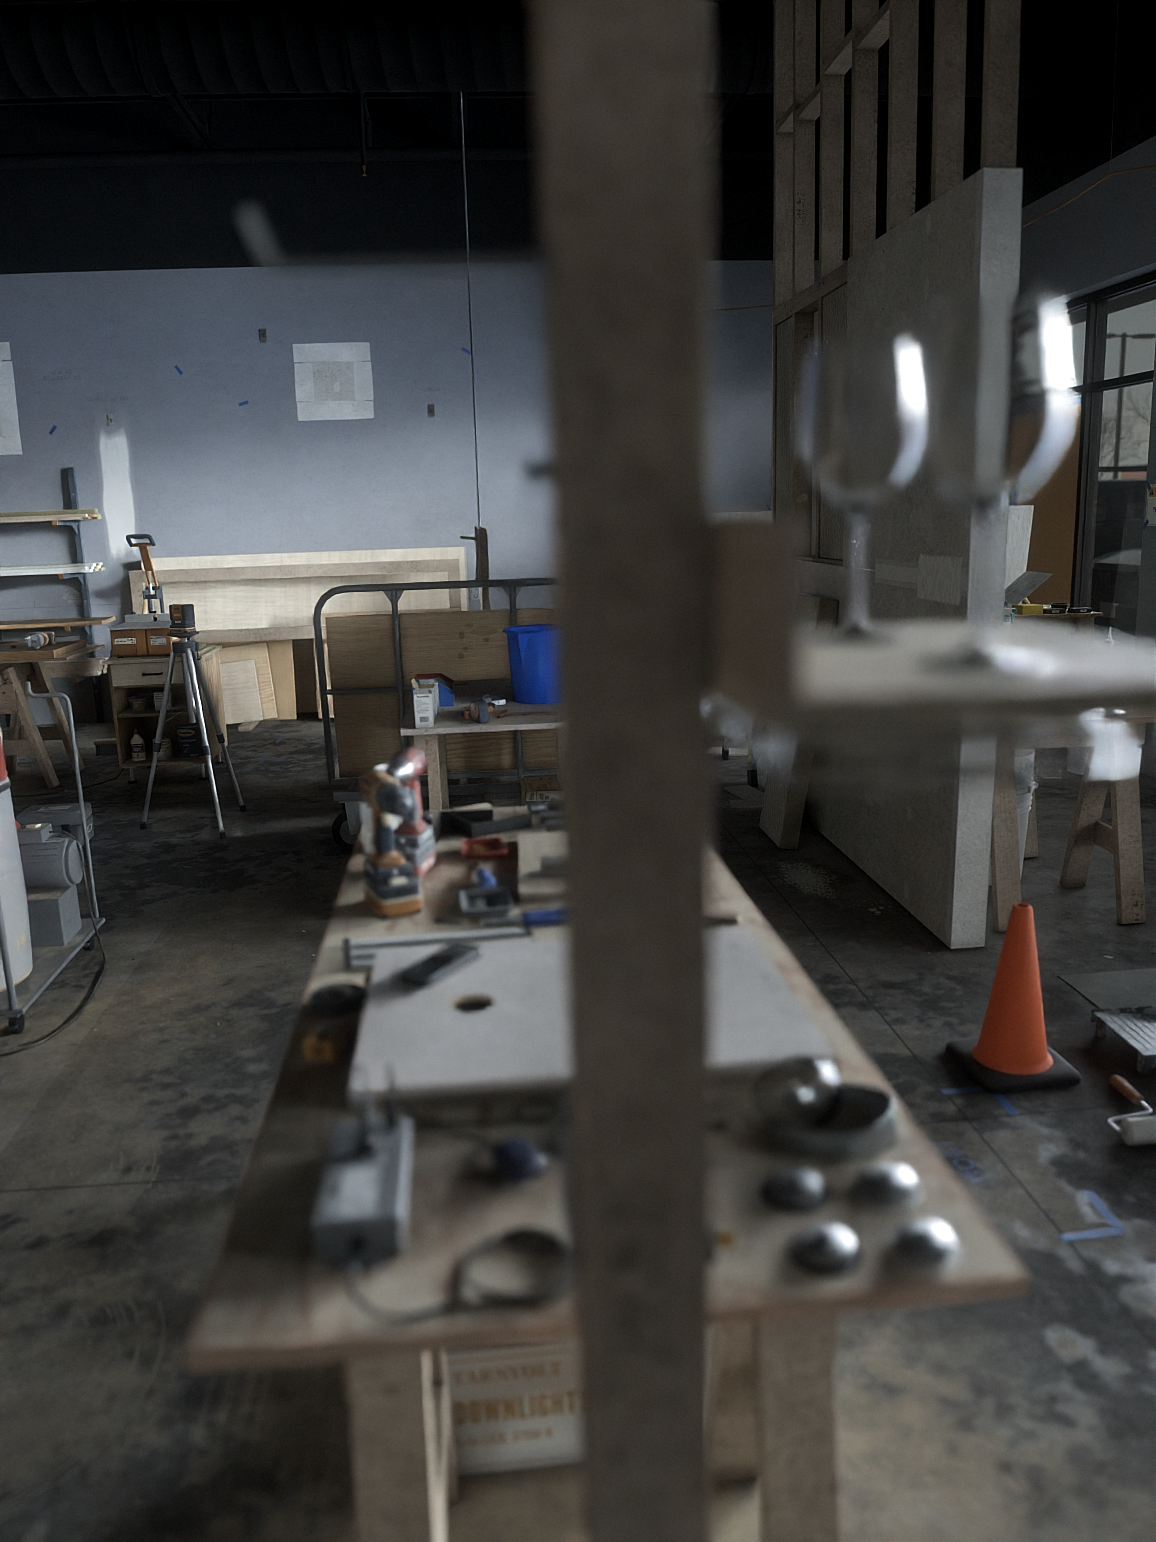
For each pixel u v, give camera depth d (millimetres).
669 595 676
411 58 5434
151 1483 1744
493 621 5075
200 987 3672
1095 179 6261
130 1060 3175
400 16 5366
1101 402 6777
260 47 5341
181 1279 2235
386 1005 1530
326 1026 1518
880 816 4384
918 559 3881
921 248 3700
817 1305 1004
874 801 4443
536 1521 1664
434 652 5096
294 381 8395
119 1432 1847
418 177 8159
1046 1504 1656
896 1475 1723
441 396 8519
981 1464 1735
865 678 623
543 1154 1250
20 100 6815
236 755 7363
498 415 8589
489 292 8384
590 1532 868
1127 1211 2355
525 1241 1099
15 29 5211
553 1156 1238
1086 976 3538
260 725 8435
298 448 8504
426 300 8355
